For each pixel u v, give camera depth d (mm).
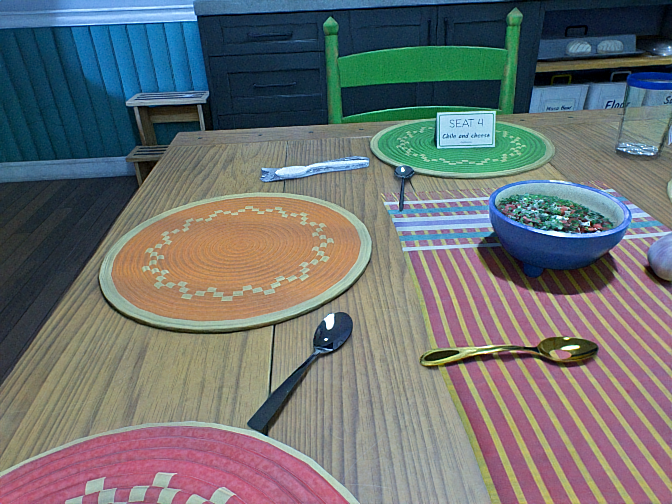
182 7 2471
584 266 480
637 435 339
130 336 450
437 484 315
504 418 353
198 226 618
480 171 736
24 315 1758
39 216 2447
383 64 1118
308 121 2156
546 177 723
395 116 1159
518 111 2190
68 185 2777
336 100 1119
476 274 510
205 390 390
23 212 2493
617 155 786
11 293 1880
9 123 2703
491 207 501
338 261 535
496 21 2013
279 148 876
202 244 579
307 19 1961
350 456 334
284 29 1980
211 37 1972
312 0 1912
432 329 439
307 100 2112
